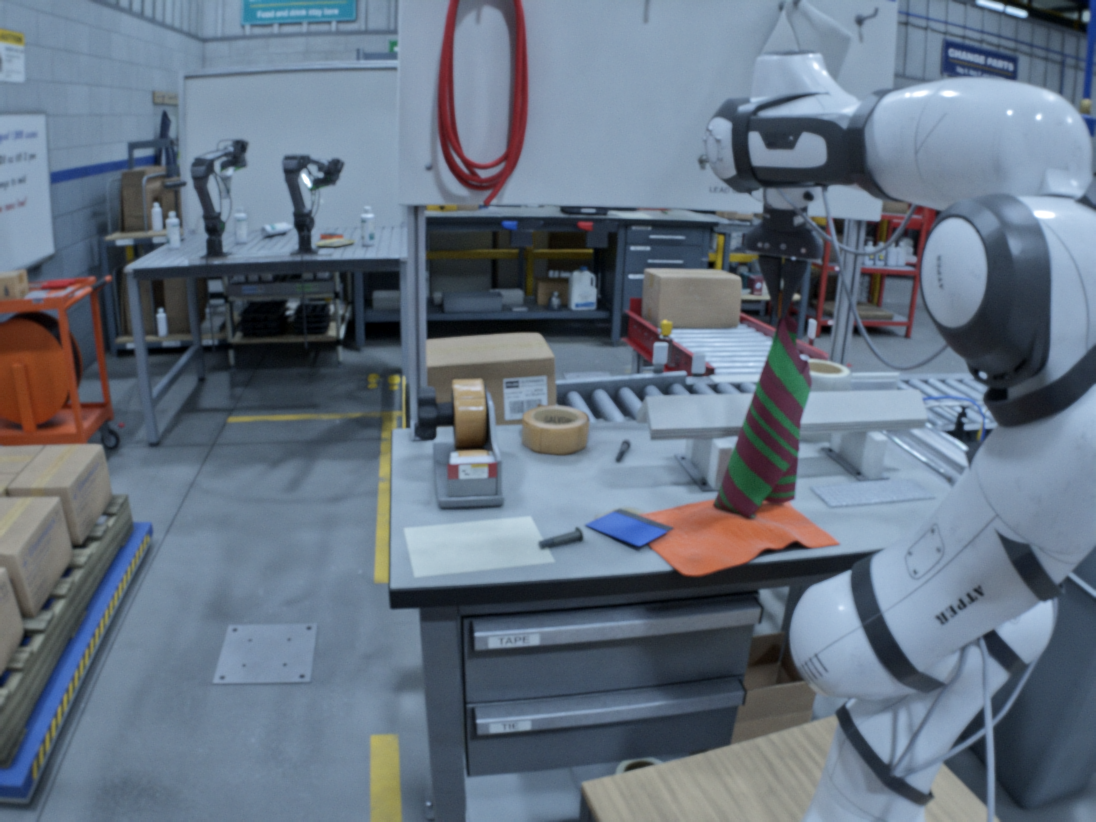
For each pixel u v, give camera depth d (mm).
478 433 1187
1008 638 586
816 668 593
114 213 4975
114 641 2095
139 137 5390
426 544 1015
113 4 4496
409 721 1918
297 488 3138
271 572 2536
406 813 1627
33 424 3022
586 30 1150
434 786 1094
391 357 4917
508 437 1371
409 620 2336
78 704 1817
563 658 1051
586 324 5883
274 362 4754
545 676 1057
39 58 3522
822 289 5700
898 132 556
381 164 4195
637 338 3155
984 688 541
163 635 2155
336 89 3998
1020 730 1619
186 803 1569
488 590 938
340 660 2130
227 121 3940
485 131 1181
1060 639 1505
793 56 782
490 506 1125
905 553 571
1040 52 8613
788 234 931
